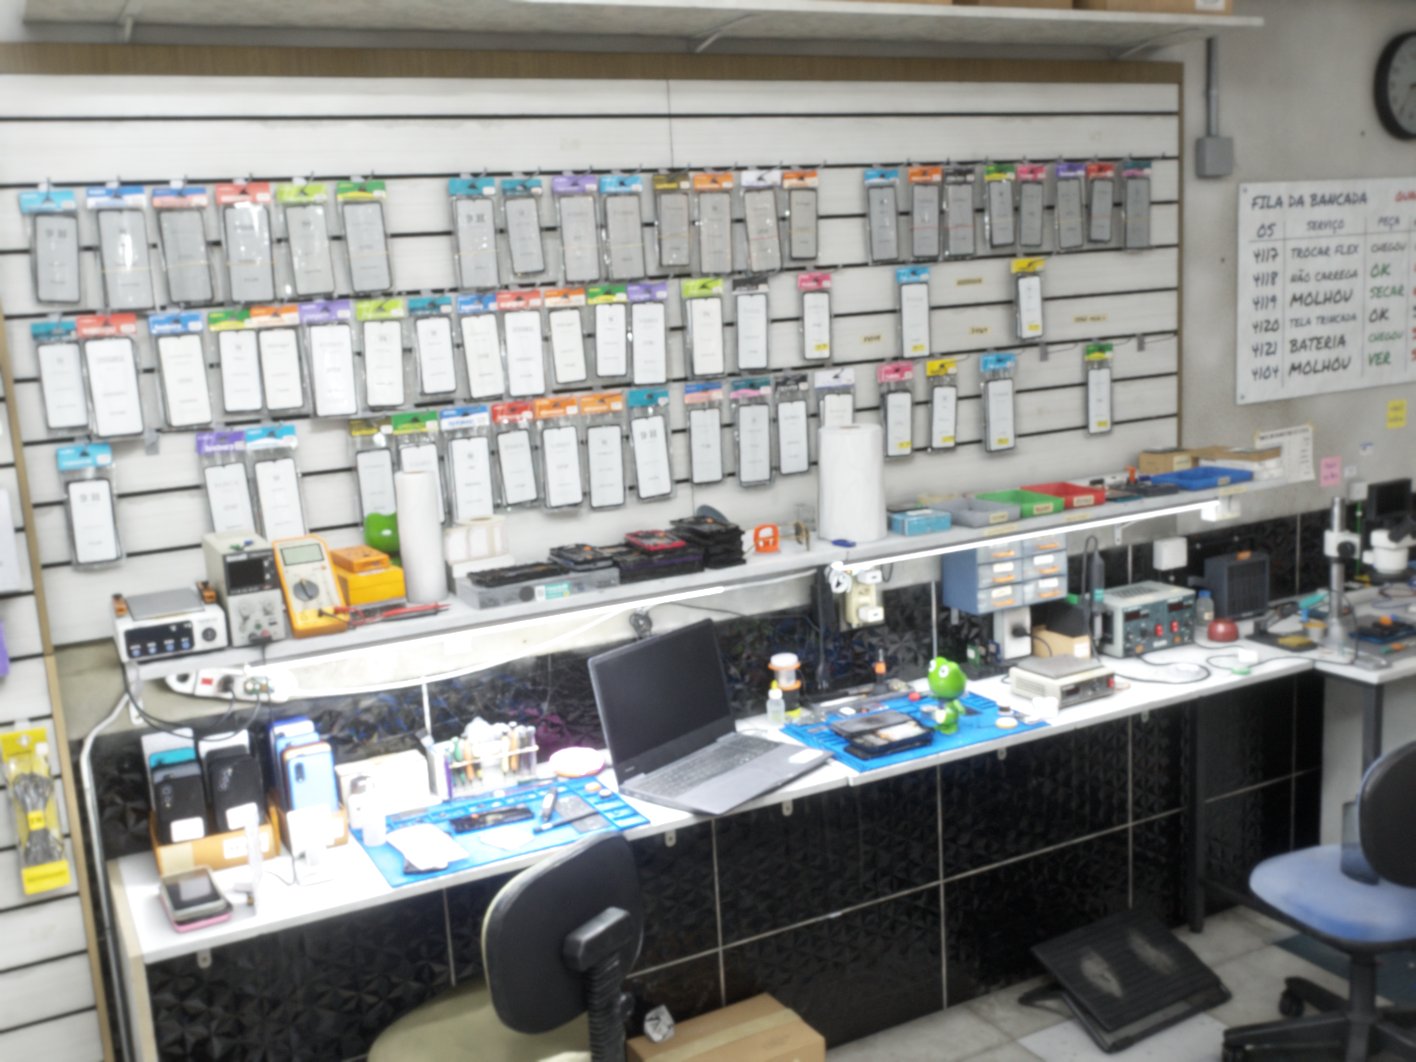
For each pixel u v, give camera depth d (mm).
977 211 3133
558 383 2705
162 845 2367
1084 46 3201
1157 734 3613
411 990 2762
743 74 2801
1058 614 3334
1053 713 2910
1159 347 3416
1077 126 3207
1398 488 3244
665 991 3035
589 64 2652
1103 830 3572
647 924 2988
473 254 2574
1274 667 3165
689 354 2821
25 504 2256
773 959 3153
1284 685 3809
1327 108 3590
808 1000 3215
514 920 2174
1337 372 3734
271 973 2629
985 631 3304
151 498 2404
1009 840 3429
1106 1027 3193
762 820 3088
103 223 2287
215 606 2199
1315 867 3036
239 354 2429
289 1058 2667
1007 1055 3204
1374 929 2783
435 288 2597
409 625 2291
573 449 2709
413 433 2598
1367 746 3150
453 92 2544
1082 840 3543
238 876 2299
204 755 2474
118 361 2312
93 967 2404
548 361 2699
